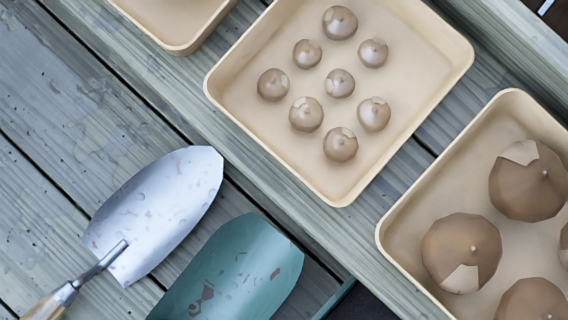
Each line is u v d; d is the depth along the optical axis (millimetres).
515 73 672
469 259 606
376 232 624
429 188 666
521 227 664
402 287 661
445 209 666
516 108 658
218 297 1027
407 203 658
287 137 672
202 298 1025
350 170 669
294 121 660
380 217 667
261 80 663
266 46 678
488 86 679
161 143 1058
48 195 1051
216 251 1009
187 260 1042
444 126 675
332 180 668
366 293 968
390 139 670
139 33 683
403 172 671
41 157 1056
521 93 636
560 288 659
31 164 1055
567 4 968
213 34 683
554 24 1027
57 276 1040
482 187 668
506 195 624
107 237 1039
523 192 616
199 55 681
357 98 675
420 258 662
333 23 665
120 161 1055
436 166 638
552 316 590
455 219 626
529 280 626
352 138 657
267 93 662
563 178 623
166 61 680
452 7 662
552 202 620
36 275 1040
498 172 630
